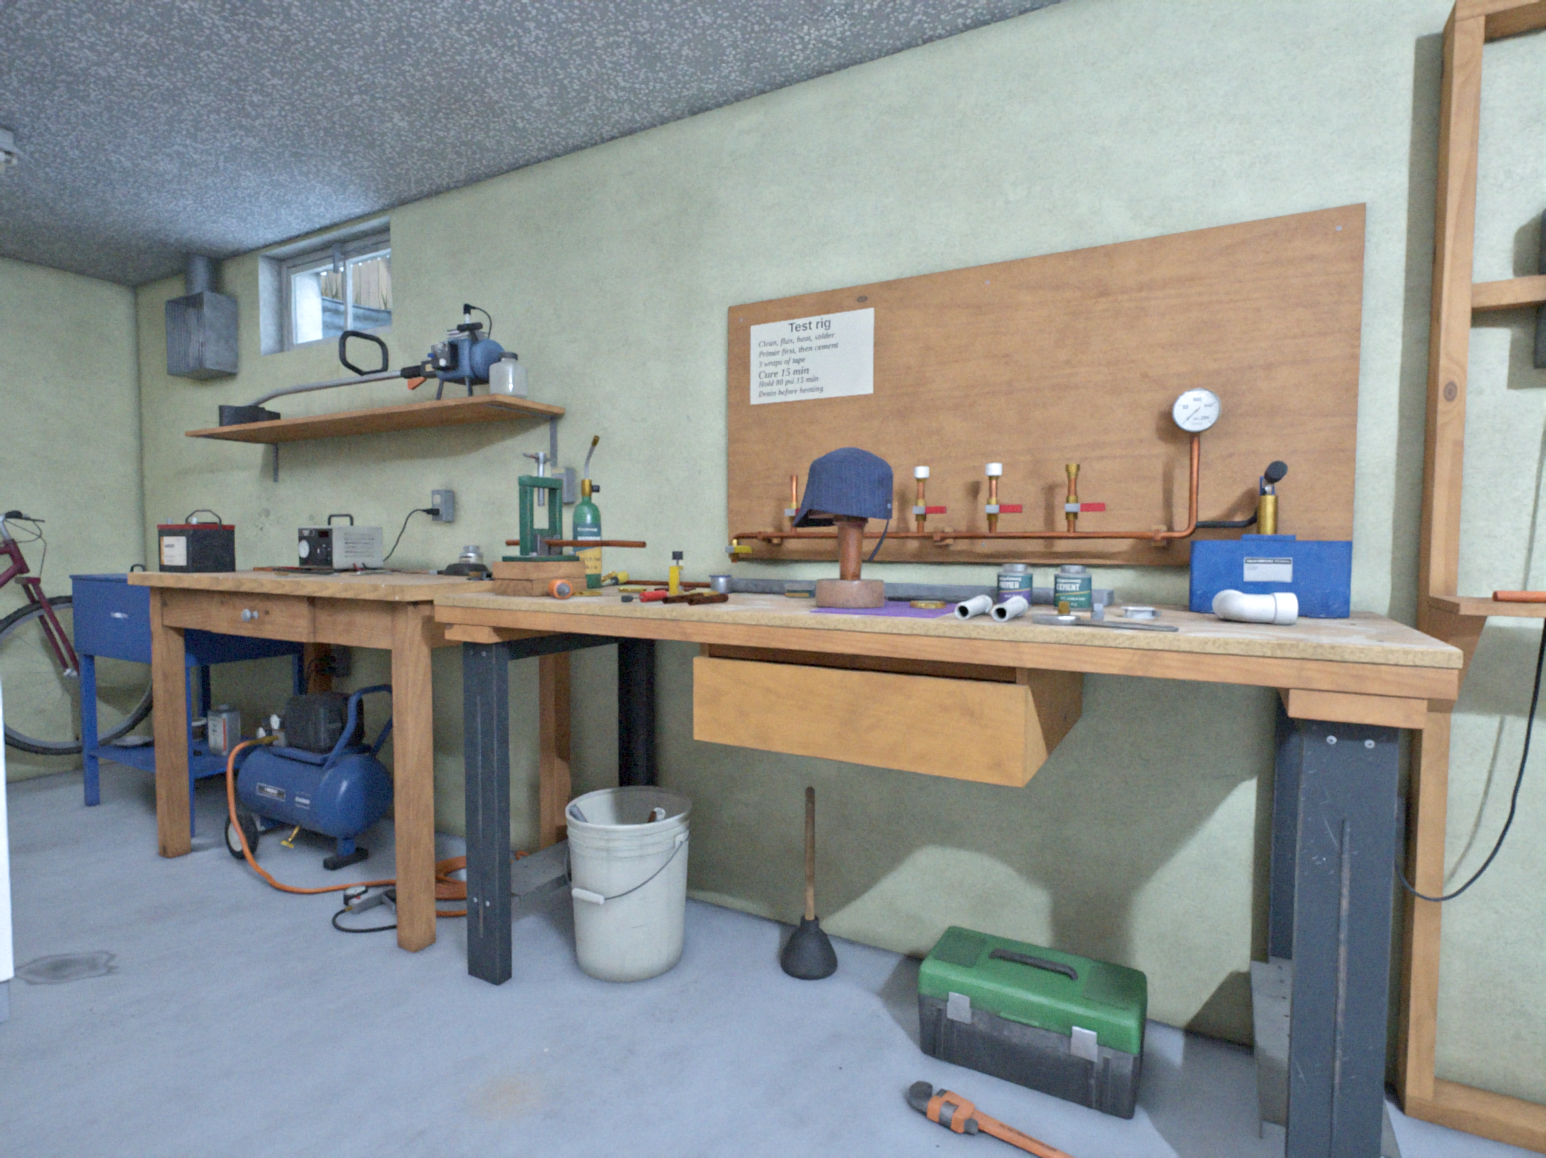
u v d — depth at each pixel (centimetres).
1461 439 133.3
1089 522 168.9
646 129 222.1
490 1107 141.9
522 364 249.1
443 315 265.5
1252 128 153.7
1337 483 147.9
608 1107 142.1
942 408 183.2
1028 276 172.8
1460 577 141.5
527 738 254.8
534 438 247.9
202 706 333.1
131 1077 149.4
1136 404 163.6
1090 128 167.6
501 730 179.3
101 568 355.5
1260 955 158.9
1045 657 116.2
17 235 301.8
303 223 289.1
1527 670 137.7
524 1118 139.2
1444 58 137.4
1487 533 139.5
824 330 196.6
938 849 190.2
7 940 47.3
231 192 263.6
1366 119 145.2
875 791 197.5
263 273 317.4
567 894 227.9
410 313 273.4
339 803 235.3
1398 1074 146.5
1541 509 136.0
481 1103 142.9
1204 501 158.4
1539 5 127.5
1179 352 159.5
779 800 210.8
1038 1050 145.8
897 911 196.0
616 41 183.2
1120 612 143.5
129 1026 165.0
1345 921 102.7
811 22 176.1
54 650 320.4
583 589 189.6
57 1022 166.3
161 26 178.6
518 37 181.9
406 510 278.7
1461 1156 131.6
